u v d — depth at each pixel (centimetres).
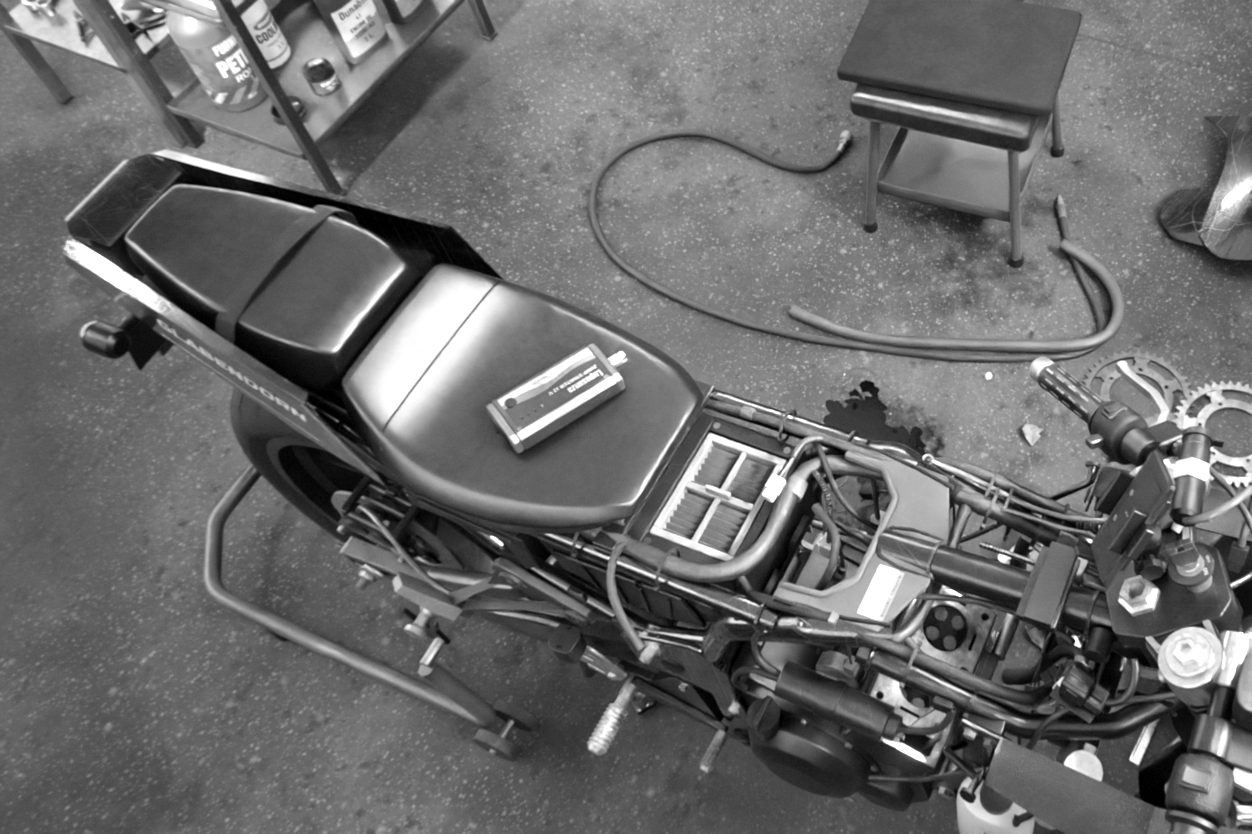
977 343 244.6
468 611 163.4
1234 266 256.8
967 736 131.1
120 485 234.1
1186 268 256.9
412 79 296.8
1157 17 302.0
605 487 137.2
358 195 275.5
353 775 201.3
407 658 212.7
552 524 137.1
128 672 212.4
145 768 202.6
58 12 278.6
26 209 276.4
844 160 277.7
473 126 287.1
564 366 142.9
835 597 132.8
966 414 237.8
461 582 171.7
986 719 131.2
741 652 166.9
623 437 140.7
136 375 248.9
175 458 237.3
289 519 229.0
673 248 264.2
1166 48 295.6
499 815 197.1
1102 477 141.7
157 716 207.7
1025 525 141.0
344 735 205.2
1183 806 103.5
